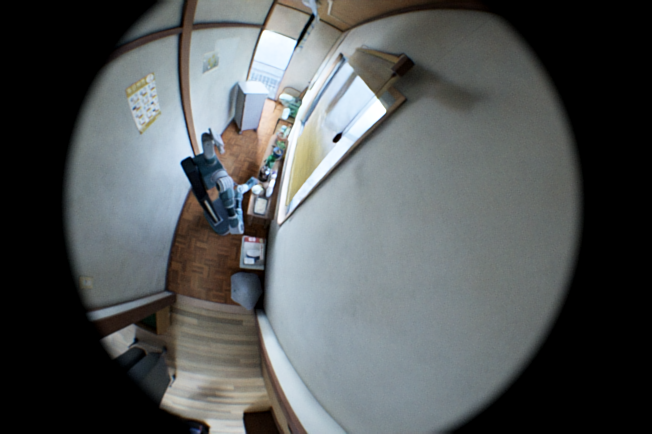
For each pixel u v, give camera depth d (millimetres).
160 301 538
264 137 2416
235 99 1825
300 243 634
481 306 71
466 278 103
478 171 114
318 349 303
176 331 623
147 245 594
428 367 79
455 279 116
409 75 232
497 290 61
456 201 142
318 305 379
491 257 82
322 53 1966
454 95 137
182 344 576
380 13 329
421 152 206
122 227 312
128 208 374
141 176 477
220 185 703
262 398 607
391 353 140
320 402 175
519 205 59
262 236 1756
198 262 1177
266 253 1641
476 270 95
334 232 407
